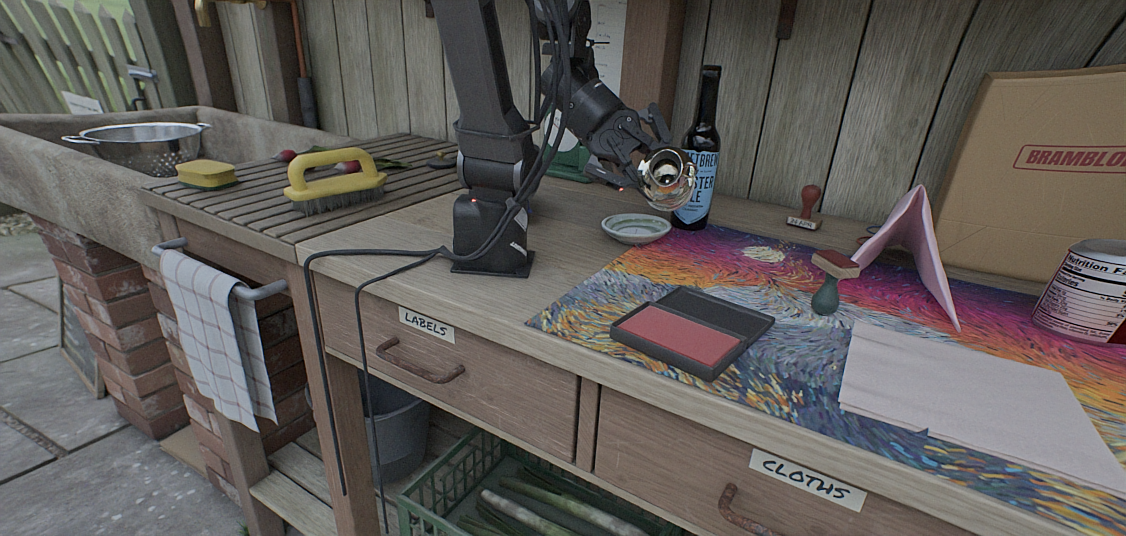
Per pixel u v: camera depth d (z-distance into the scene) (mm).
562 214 894
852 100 865
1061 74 726
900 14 798
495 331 597
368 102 1437
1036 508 388
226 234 840
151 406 1595
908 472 412
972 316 627
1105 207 670
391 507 1206
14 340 2094
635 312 582
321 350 780
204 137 1680
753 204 972
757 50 912
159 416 1624
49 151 1159
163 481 1507
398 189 989
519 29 1131
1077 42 732
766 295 656
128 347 1502
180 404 1668
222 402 944
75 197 1172
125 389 1610
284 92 1488
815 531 492
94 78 2238
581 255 749
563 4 661
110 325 1466
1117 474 419
